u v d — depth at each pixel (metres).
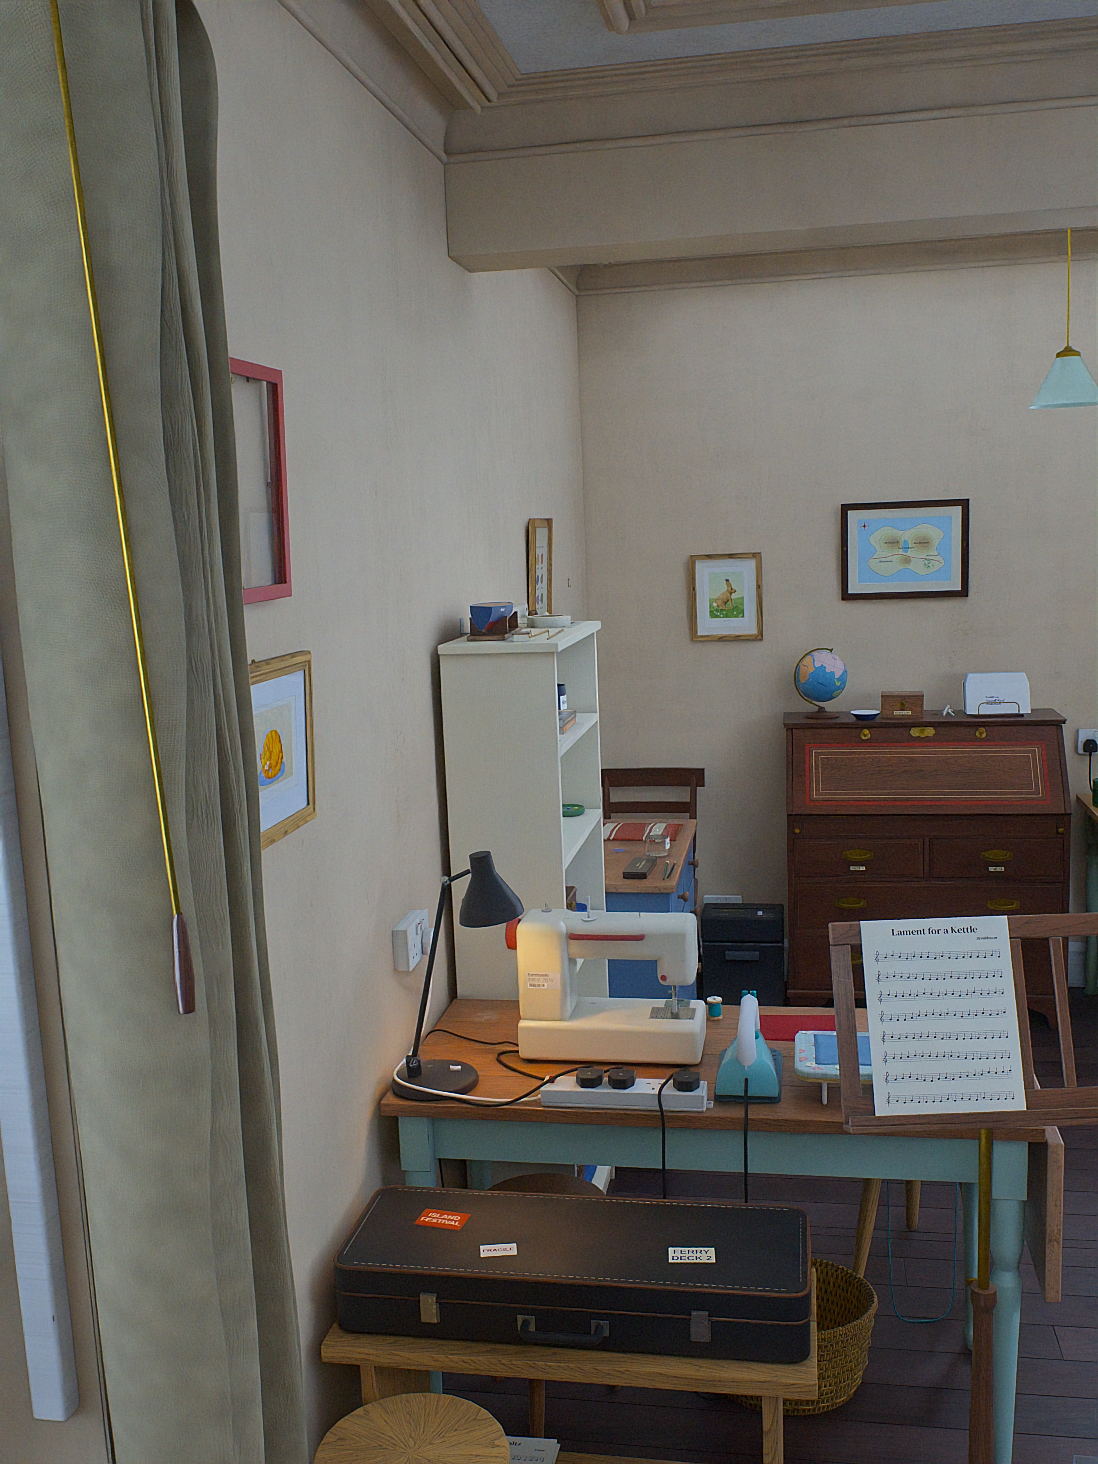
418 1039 2.599
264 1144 1.565
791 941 4.847
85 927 1.403
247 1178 1.580
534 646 2.954
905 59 2.817
